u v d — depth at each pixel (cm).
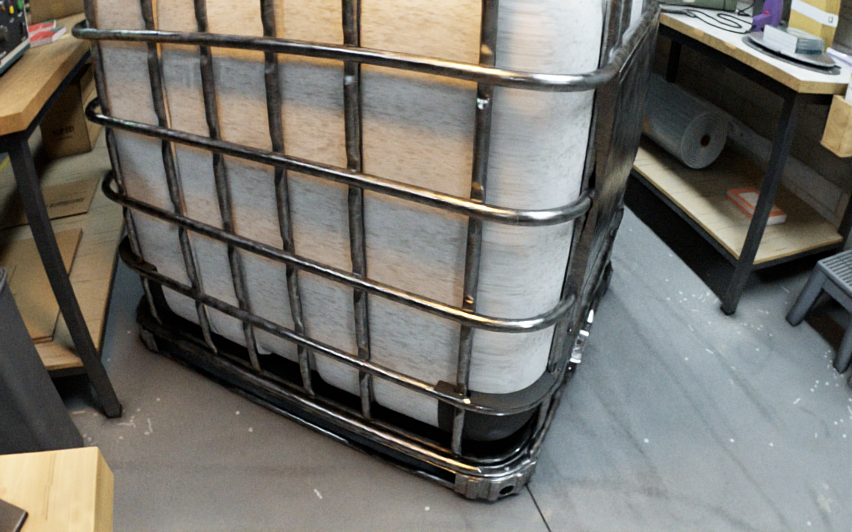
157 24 103.9
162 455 135.2
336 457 139.7
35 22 169.2
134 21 105.1
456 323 107.7
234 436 142.7
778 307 190.0
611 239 161.4
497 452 130.3
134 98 116.5
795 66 146.7
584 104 85.7
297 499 128.8
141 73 111.7
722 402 154.5
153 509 121.7
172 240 135.4
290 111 99.6
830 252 197.2
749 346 173.6
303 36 90.6
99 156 226.1
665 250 217.9
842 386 156.5
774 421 147.2
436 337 111.7
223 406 150.6
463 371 109.9
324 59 91.2
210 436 141.9
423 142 91.4
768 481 130.4
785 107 146.3
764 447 139.9
